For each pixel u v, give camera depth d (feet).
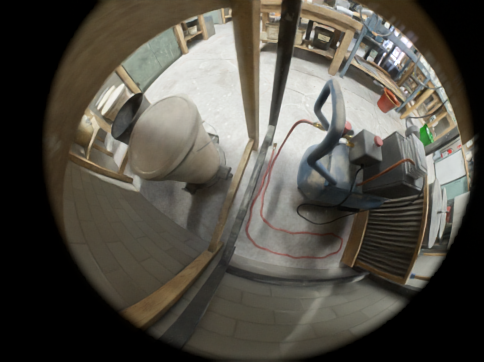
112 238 0.390
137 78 2.780
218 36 5.487
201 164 1.324
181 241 1.347
